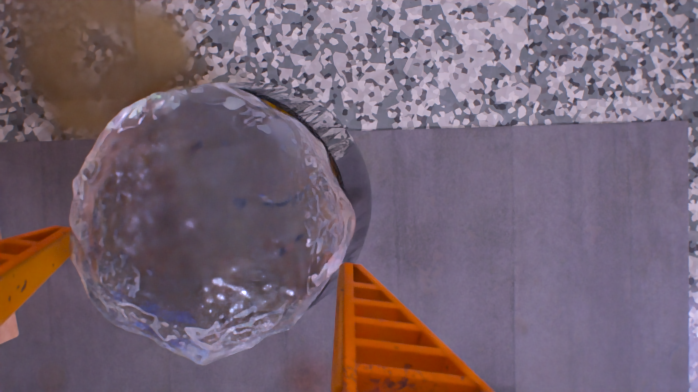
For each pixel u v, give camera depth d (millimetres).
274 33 250
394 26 251
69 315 253
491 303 256
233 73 251
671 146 254
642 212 255
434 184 253
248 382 256
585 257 256
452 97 253
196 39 250
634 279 256
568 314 257
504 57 252
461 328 256
